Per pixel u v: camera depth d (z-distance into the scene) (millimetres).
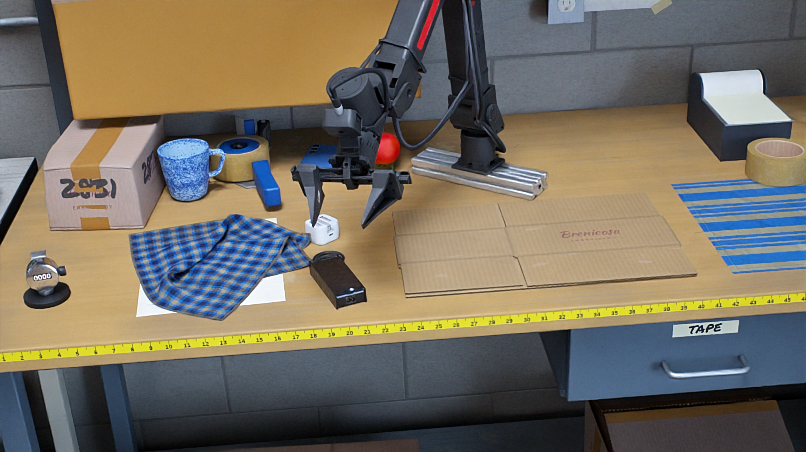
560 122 2221
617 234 1772
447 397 2599
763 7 2228
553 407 2634
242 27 1891
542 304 1606
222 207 1933
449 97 1881
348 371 2543
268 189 1884
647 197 1887
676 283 1644
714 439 2134
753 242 1745
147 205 1895
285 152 2138
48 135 2230
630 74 2268
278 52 1915
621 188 1939
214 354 1583
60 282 1699
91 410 2534
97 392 2514
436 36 2201
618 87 2279
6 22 2099
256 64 1922
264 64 1923
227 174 2010
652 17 2218
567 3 2139
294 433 2609
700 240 1760
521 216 1842
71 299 1670
